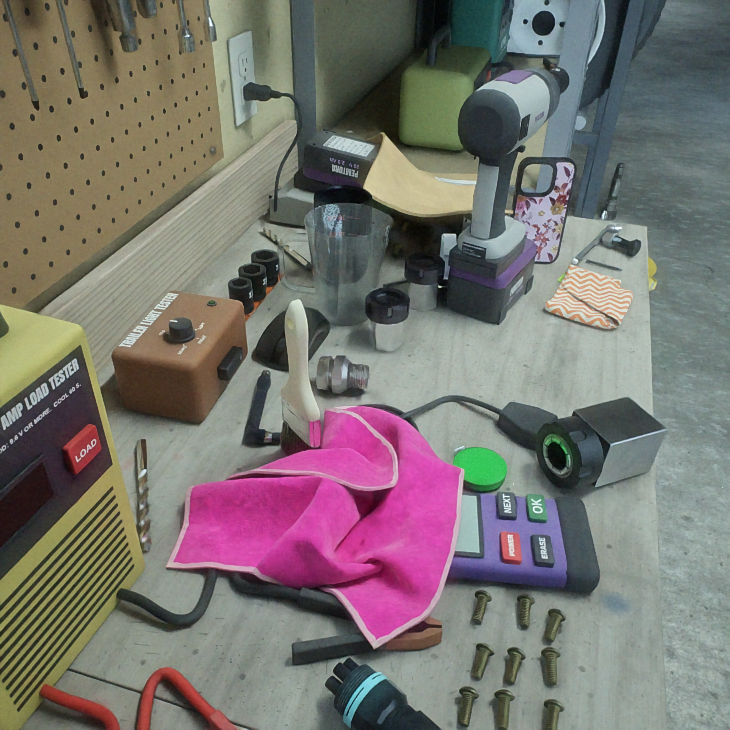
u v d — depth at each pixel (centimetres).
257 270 89.1
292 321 56.2
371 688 45.1
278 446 68.5
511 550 55.3
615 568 57.6
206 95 87.3
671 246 304.5
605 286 93.3
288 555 53.7
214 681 49.3
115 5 64.6
